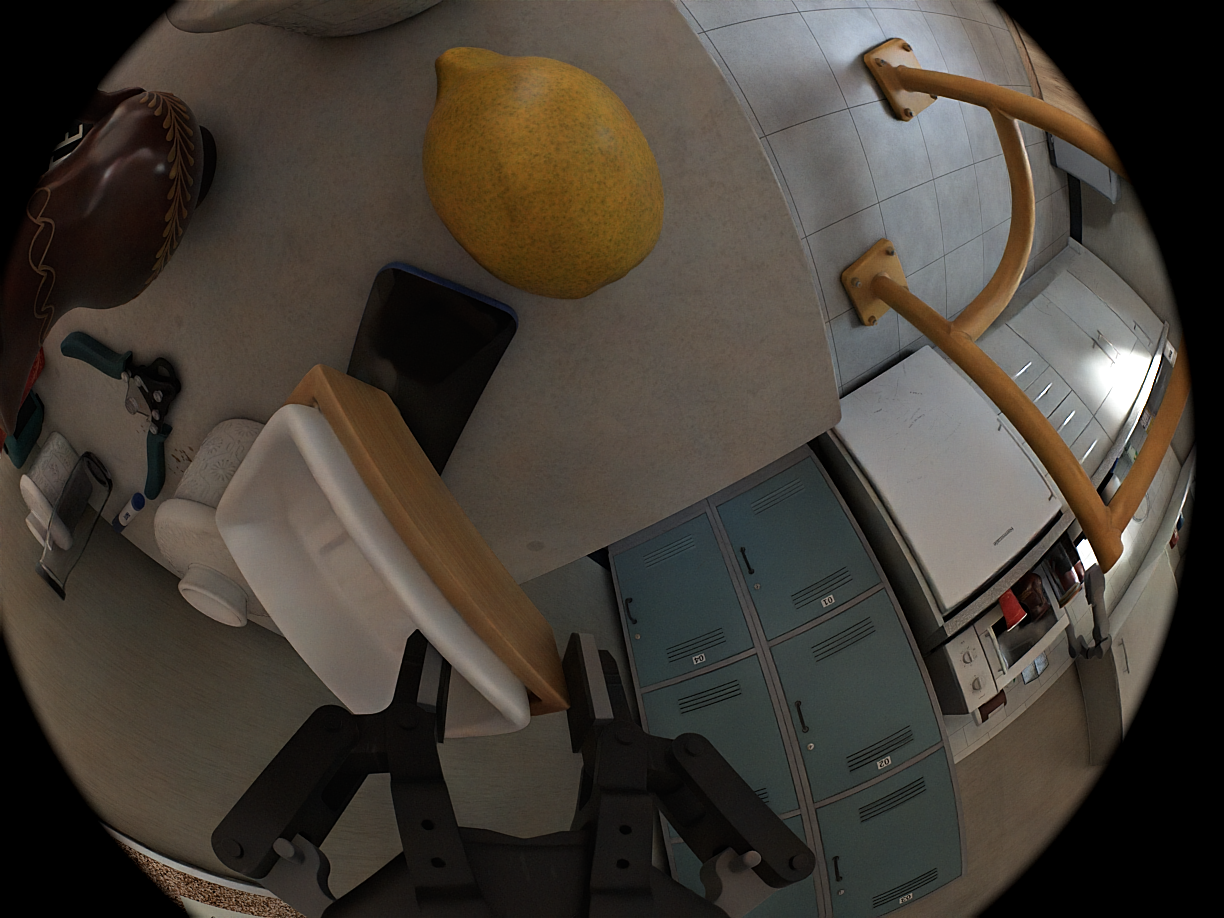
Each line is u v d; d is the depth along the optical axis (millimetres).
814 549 1163
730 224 164
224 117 75
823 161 698
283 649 430
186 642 288
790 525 1262
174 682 237
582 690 103
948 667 697
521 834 544
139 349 135
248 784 239
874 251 854
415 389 196
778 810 714
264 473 95
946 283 944
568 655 126
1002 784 388
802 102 587
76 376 114
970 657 618
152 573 282
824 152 680
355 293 163
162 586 290
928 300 997
